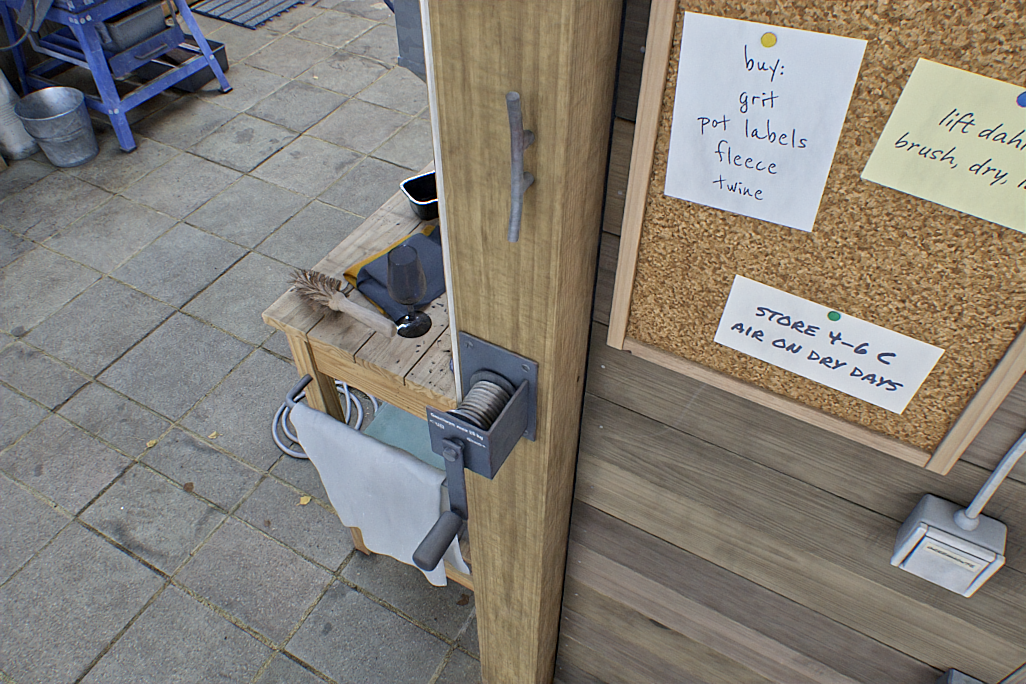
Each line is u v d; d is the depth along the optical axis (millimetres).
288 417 2211
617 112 605
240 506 2007
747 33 503
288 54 3776
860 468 730
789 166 550
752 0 488
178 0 3178
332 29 3970
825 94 503
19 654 1741
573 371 795
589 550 1119
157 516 1987
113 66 3030
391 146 3201
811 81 502
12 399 2260
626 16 549
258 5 4121
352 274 1335
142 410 2229
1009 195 488
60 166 3098
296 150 3181
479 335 743
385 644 1755
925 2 441
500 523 999
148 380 2309
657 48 535
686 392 783
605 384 841
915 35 455
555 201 579
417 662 1727
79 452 2127
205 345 2410
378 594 1839
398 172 3070
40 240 2774
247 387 2290
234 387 2290
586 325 774
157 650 1746
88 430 2181
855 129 510
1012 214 494
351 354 1223
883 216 540
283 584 1857
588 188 621
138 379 2312
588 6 488
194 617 1800
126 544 1931
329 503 2013
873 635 903
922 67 464
